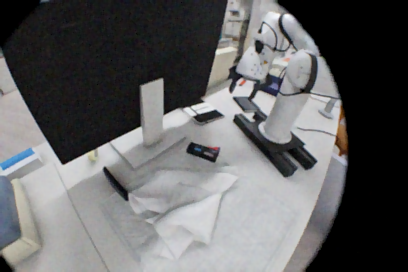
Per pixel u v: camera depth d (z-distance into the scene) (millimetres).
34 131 2496
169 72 490
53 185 513
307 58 341
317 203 1177
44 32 238
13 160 832
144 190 489
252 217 424
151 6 327
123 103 449
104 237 400
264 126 605
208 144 638
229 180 488
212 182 484
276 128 552
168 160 580
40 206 458
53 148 387
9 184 387
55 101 325
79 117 386
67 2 229
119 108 450
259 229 400
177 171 509
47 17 225
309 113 804
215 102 876
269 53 467
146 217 431
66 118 365
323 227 1204
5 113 3001
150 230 411
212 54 570
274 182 503
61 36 260
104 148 634
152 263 356
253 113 795
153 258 363
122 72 389
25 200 441
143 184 511
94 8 264
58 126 363
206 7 418
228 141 648
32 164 853
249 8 4126
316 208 1201
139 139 640
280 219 414
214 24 480
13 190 404
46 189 502
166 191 486
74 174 545
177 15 381
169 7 354
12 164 828
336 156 945
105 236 401
